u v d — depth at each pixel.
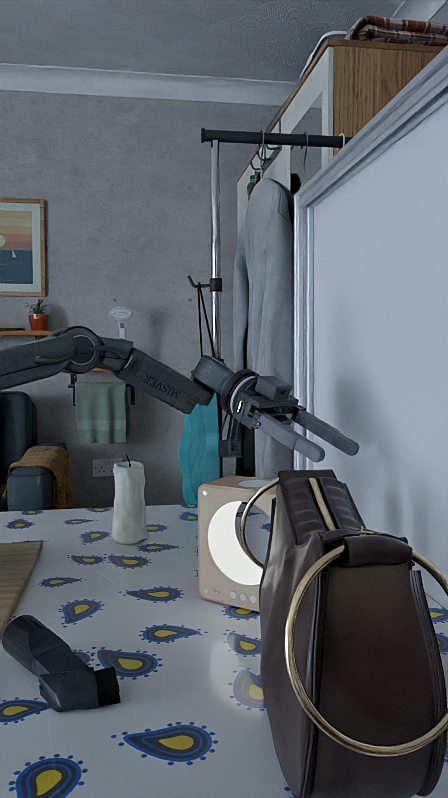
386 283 0.817
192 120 3.093
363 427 0.905
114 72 2.944
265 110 3.146
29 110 2.971
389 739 0.339
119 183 3.056
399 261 0.776
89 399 2.890
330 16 2.481
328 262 1.052
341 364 0.995
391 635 0.339
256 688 0.518
